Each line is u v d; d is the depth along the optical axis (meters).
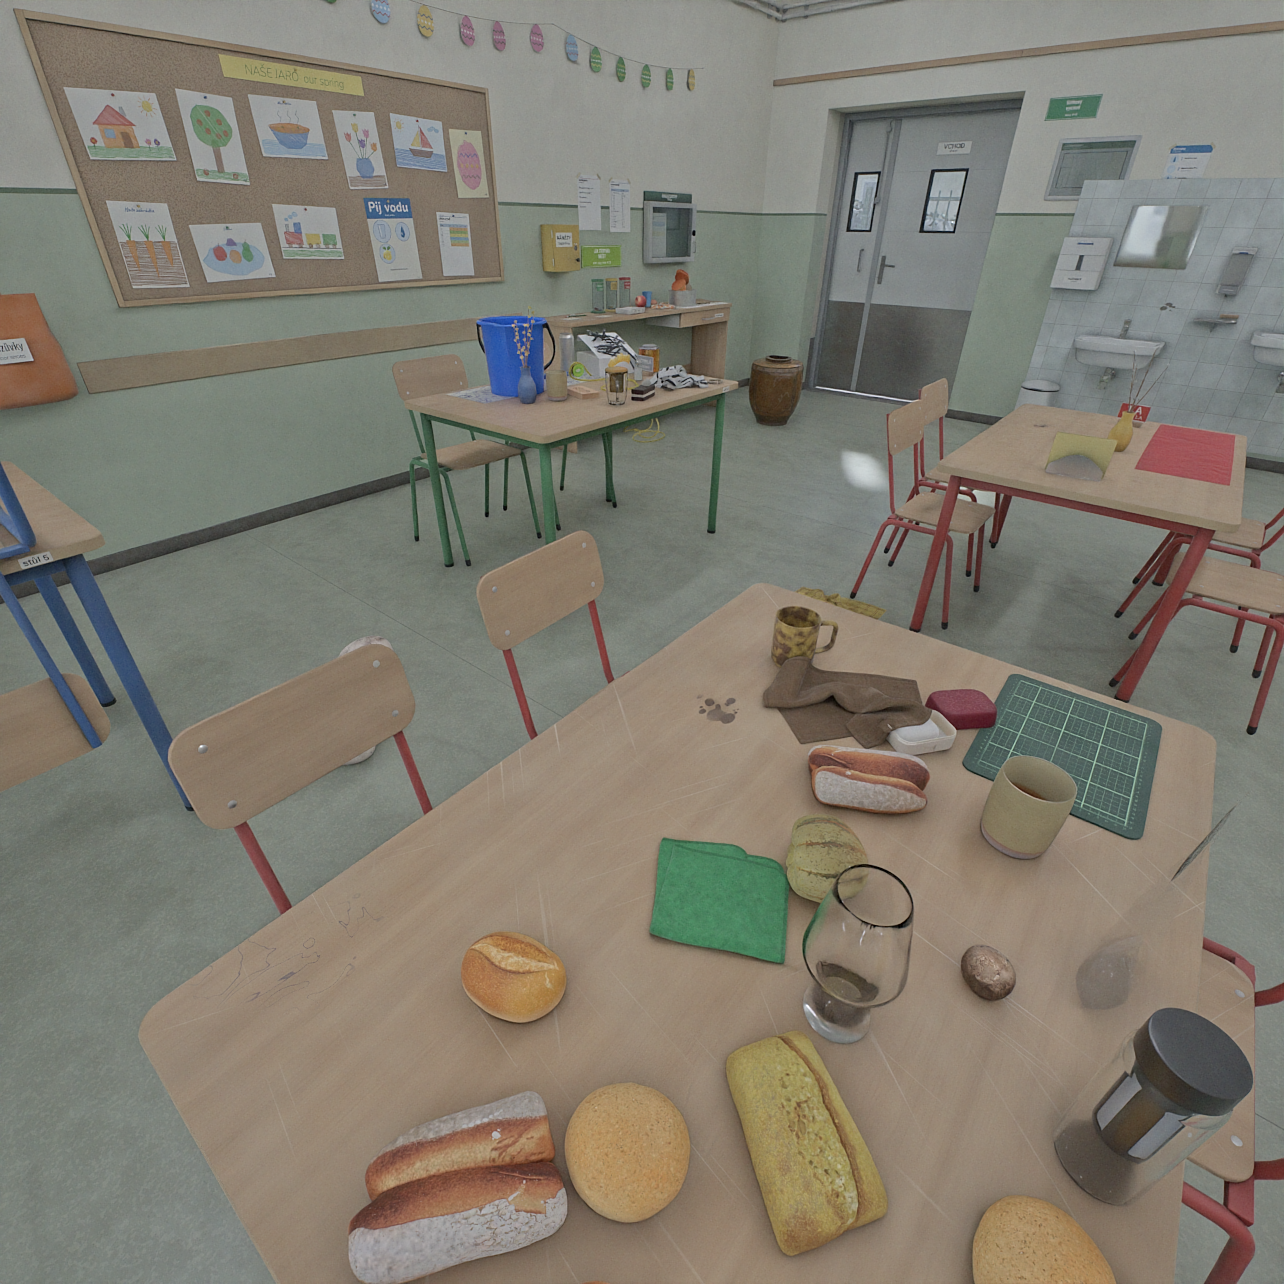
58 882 1.488
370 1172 0.493
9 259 2.284
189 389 2.848
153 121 2.439
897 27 4.465
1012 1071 0.581
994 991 0.623
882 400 5.821
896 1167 0.520
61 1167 1.029
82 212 2.387
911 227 5.210
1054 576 2.858
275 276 2.936
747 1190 0.507
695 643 1.185
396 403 3.621
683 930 0.690
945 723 0.961
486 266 3.738
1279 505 3.650
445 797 1.726
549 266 4.009
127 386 2.670
